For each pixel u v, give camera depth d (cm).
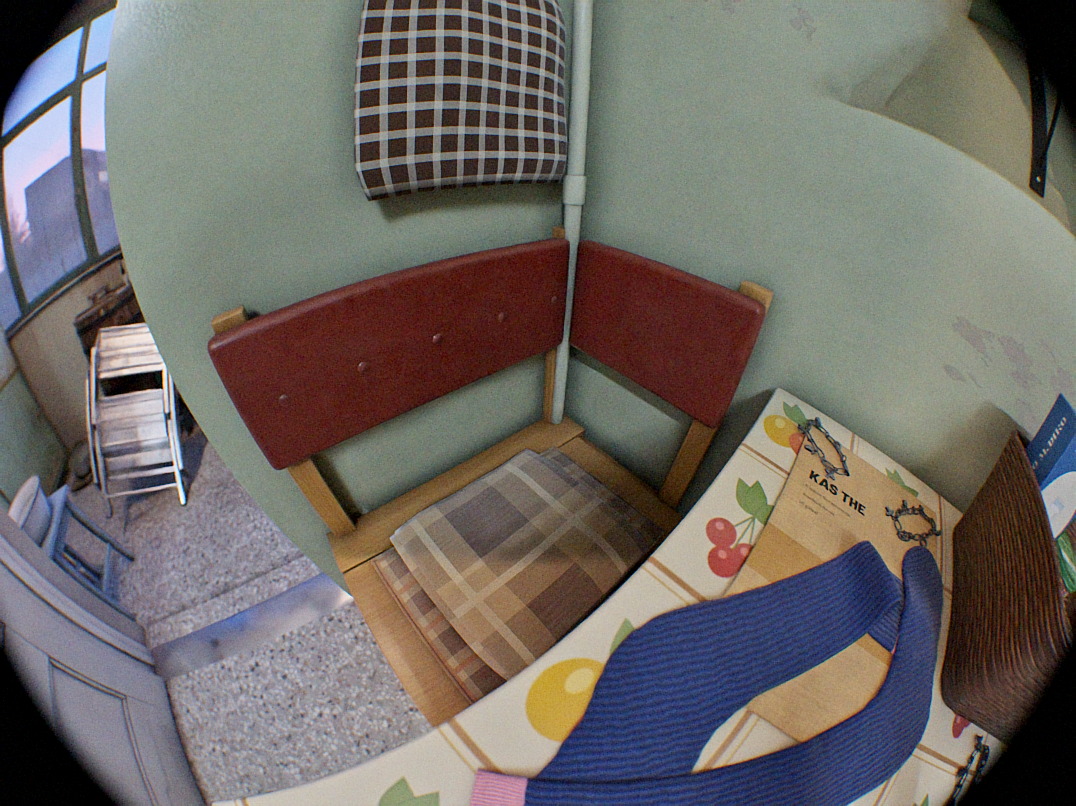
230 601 62.5
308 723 42.0
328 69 20.6
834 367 30.5
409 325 37.6
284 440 32.3
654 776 8.3
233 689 40.8
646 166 39.9
